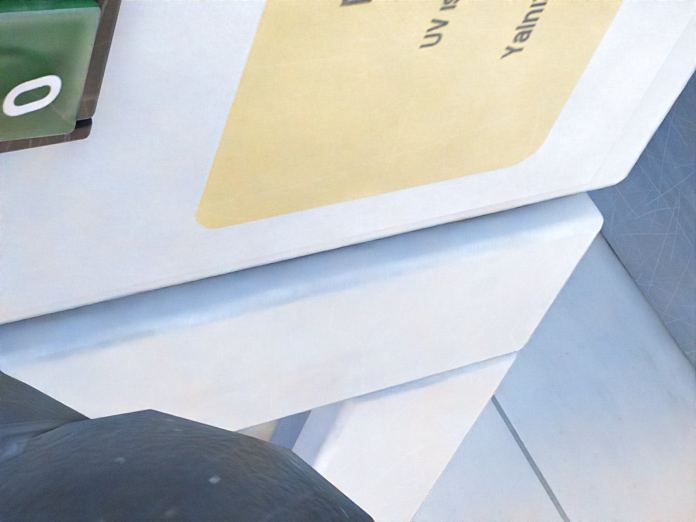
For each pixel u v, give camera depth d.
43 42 0.135
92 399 0.200
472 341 0.241
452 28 0.172
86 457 0.054
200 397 0.213
